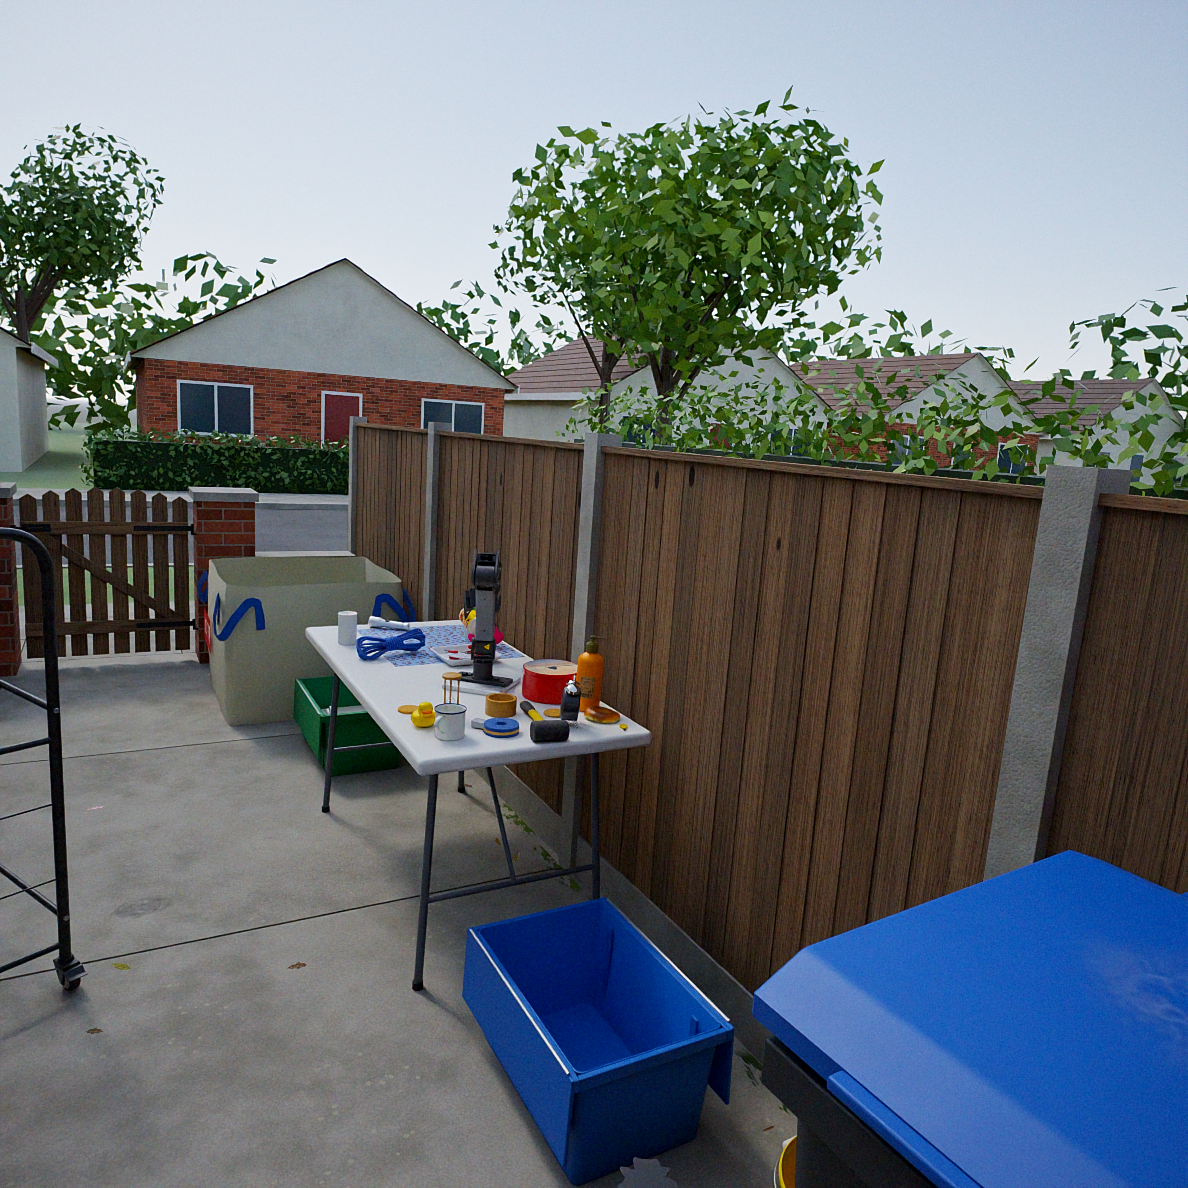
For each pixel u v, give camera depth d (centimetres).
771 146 850.8
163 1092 205.2
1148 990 93.2
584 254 834.1
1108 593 145.0
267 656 443.0
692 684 251.4
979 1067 80.5
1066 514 147.7
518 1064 198.3
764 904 225.6
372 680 286.0
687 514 251.1
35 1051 215.5
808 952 97.2
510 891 303.6
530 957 235.2
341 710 433.6
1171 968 97.3
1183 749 135.5
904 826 184.2
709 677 244.0
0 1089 203.0
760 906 227.1
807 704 209.4
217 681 462.1
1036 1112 75.4
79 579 519.4
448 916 285.8
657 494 264.4
